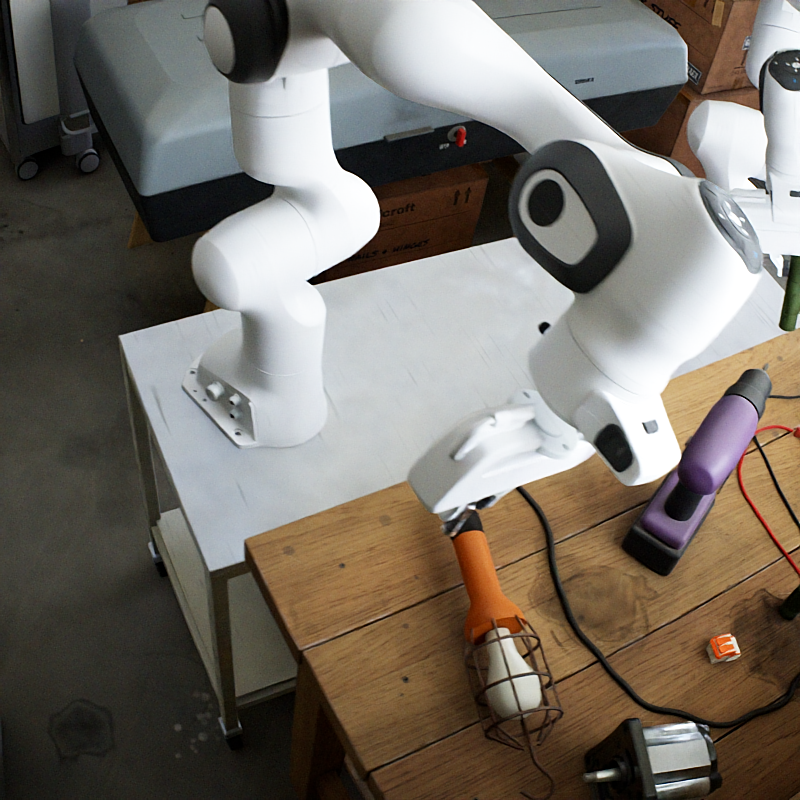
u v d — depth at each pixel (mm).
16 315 2425
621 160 623
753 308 1702
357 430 1407
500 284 1644
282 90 966
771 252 1185
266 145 1009
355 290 1589
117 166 2083
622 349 621
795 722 1015
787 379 1371
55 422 2229
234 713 1666
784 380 1369
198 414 1387
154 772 1734
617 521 1171
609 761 895
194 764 1759
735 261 573
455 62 734
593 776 874
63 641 1880
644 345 614
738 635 1084
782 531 1191
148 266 2599
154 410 1380
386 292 1595
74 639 1888
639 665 1046
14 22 2253
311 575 1070
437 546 1116
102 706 1805
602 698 1015
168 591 1995
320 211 1110
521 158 3140
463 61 736
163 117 1798
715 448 966
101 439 2218
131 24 1988
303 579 1065
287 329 1198
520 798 930
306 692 1323
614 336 622
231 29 818
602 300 625
